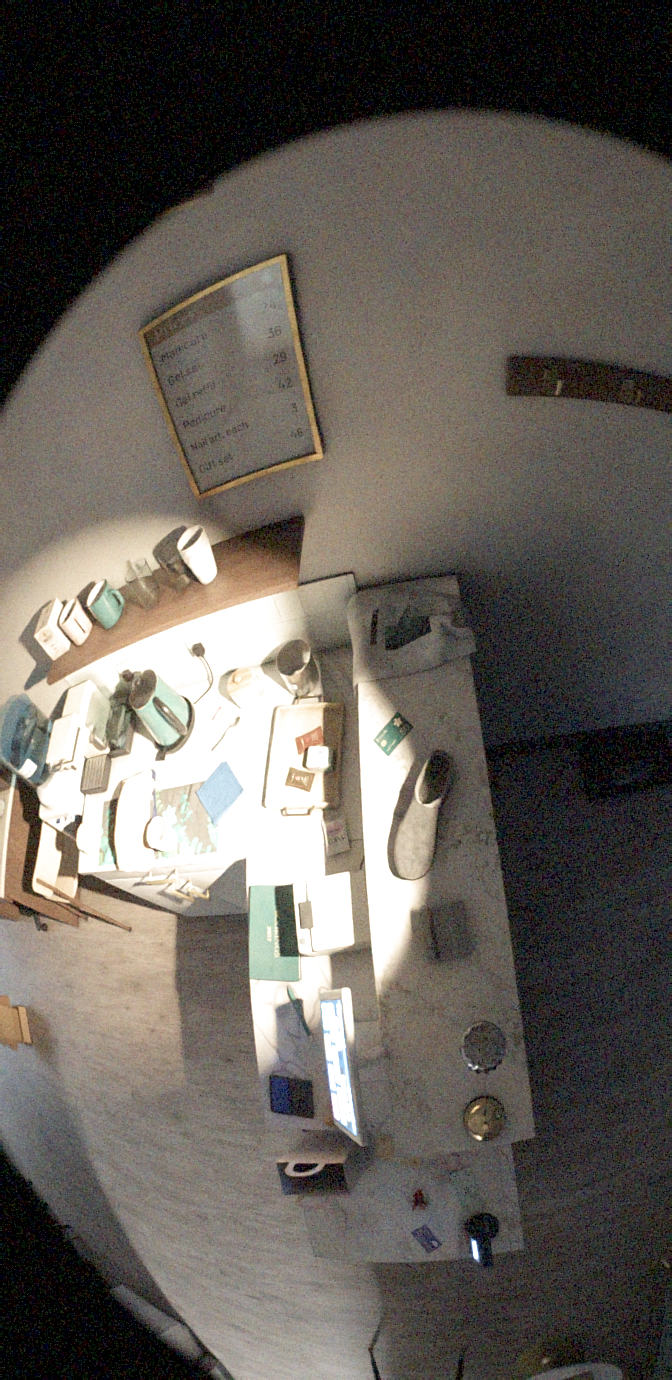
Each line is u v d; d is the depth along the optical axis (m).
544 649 1.543
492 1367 1.059
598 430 0.835
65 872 1.518
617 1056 1.725
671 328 0.580
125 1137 1.445
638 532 1.113
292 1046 0.962
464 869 0.917
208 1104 1.606
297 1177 0.864
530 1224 1.452
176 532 0.845
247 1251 1.309
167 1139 1.497
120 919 1.896
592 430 0.836
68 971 1.750
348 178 0.280
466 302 0.566
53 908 1.632
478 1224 0.863
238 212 0.261
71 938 1.824
